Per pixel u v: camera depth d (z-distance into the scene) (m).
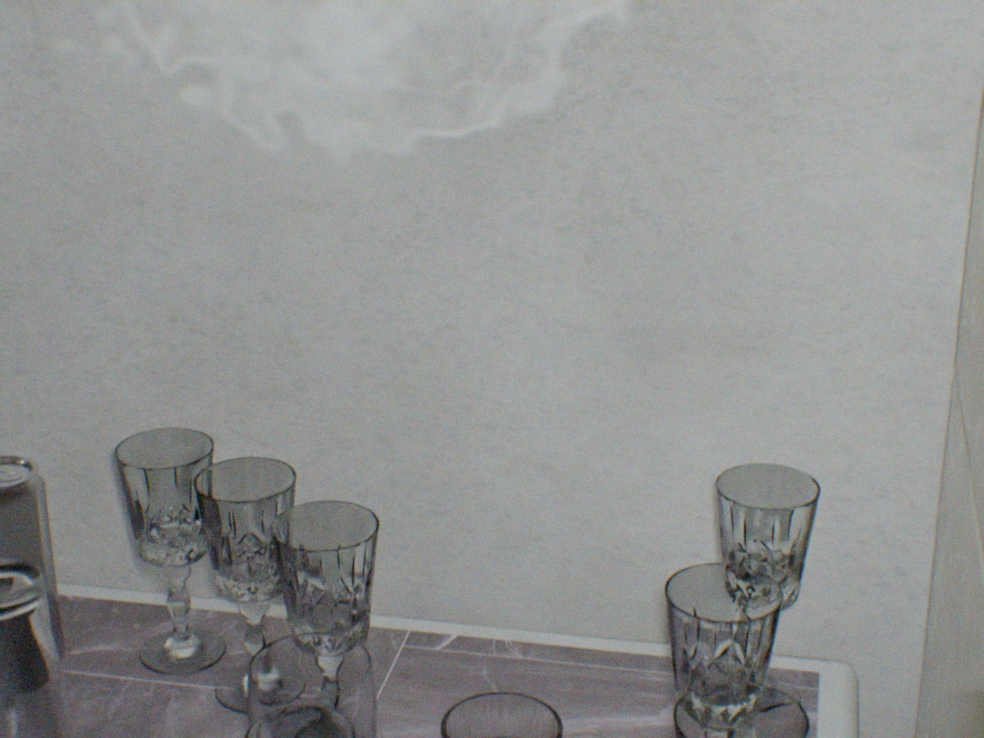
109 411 1.521
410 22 1.325
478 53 1.323
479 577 1.506
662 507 1.441
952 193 1.288
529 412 1.433
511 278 1.390
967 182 1.282
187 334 1.474
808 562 1.432
